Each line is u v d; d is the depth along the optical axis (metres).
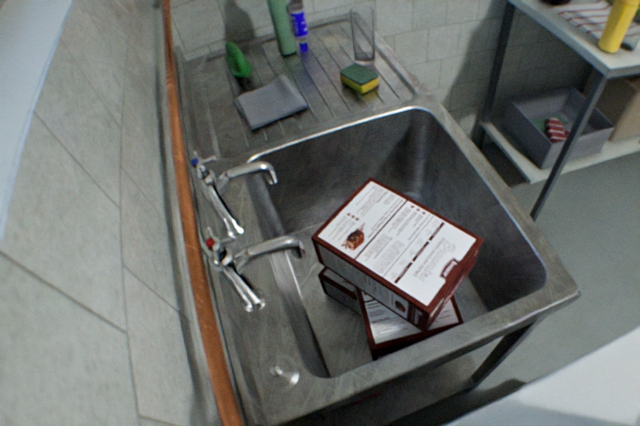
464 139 0.797
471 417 0.344
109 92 0.386
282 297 0.666
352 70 0.882
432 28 1.272
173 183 0.566
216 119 0.877
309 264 1.028
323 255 0.746
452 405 1.442
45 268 0.203
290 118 0.859
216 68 0.986
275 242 0.533
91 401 0.209
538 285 0.687
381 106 0.863
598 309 1.582
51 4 0.322
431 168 0.968
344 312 0.966
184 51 1.008
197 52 1.030
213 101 0.912
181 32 0.952
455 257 0.680
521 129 1.630
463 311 0.955
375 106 0.864
